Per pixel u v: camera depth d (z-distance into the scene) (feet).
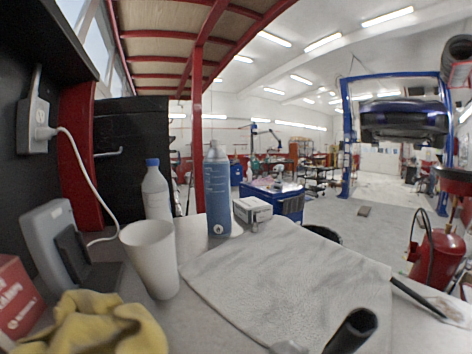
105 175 1.485
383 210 9.436
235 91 23.458
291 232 1.283
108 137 1.450
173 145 21.236
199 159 4.303
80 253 0.591
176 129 21.106
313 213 10.654
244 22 3.083
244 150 26.429
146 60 4.118
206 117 22.678
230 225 1.307
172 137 2.007
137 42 3.217
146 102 1.596
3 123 0.260
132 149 1.605
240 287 0.727
